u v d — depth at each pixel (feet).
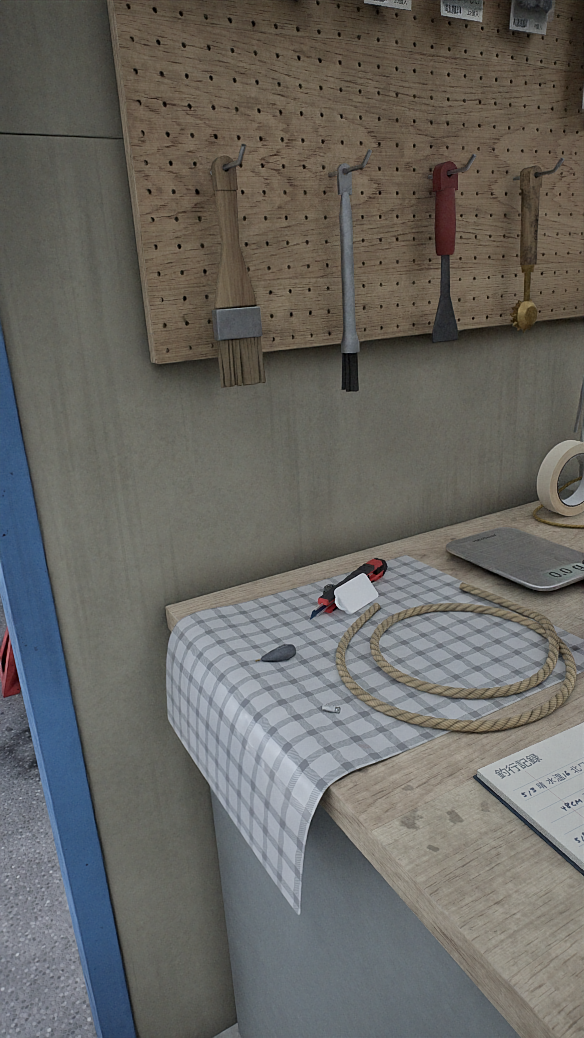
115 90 2.106
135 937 3.024
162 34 2.060
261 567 2.841
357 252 2.587
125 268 2.259
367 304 2.670
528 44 2.726
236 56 2.183
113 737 2.702
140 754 2.786
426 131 2.599
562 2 2.754
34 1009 3.631
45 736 2.535
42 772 2.743
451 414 3.143
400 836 1.503
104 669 2.605
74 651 2.525
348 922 1.901
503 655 2.170
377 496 3.052
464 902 1.339
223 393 2.551
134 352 2.346
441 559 2.916
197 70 2.136
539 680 1.994
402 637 2.310
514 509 3.458
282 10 2.216
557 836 1.449
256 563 2.823
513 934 1.269
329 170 2.444
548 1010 1.137
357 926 1.853
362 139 2.476
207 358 2.483
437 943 1.499
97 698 2.622
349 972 1.970
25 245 2.095
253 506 2.744
